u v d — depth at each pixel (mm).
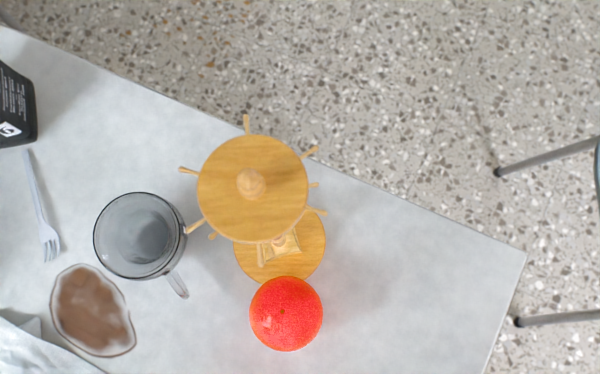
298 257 652
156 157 697
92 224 682
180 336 652
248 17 1562
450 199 1444
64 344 653
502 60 1519
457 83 1509
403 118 1492
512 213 1433
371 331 649
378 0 1564
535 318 1278
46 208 687
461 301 653
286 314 579
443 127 1484
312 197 683
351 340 647
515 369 1355
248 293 661
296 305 582
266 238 333
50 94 718
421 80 1513
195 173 345
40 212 674
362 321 651
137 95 715
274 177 340
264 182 336
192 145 699
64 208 686
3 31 737
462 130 1481
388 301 655
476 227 1428
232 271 666
